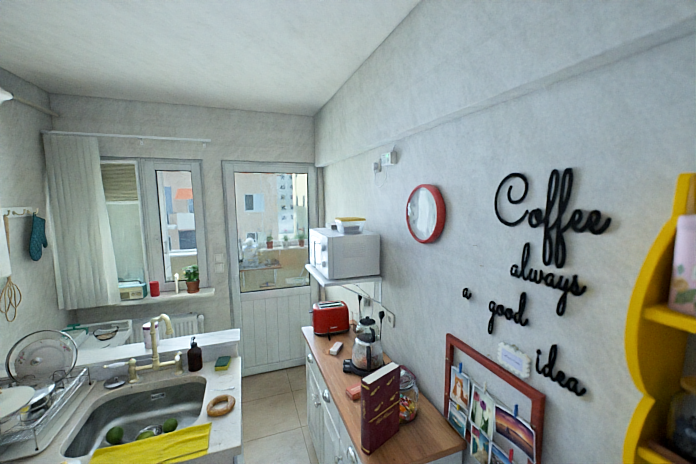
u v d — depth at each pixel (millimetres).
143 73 1891
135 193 2510
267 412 2516
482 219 1049
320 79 2004
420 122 1238
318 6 1233
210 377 1518
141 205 2535
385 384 1126
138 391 1466
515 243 927
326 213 2966
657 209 607
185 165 2606
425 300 1407
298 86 2129
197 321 2699
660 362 550
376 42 1525
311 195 3018
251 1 1199
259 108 2655
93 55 1648
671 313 482
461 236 1154
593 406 739
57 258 2203
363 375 1570
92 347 2048
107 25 1361
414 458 1089
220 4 1217
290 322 3125
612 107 671
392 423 1179
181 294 2601
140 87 2132
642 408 564
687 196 517
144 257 2569
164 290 2665
